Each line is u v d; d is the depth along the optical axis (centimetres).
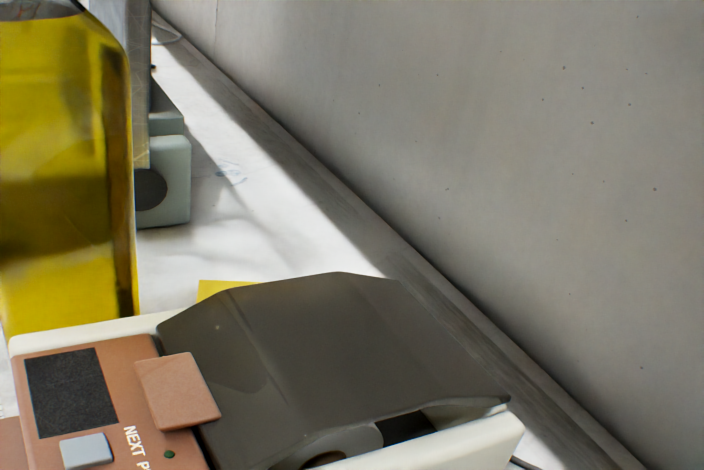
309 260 53.0
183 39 107.0
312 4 67.2
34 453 24.0
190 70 92.5
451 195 52.1
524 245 45.6
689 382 35.1
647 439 38.3
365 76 60.5
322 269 52.1
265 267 51.3
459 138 49.9
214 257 51.6
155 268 49.4
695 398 34.8
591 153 38.8
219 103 81.8
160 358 28.3
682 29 31.6
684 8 31.2
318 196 62.8
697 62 31.3
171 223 54.4
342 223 58.8
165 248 51.9
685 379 35.3
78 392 27.0
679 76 32.4
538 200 43.6
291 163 68.6
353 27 60.7
